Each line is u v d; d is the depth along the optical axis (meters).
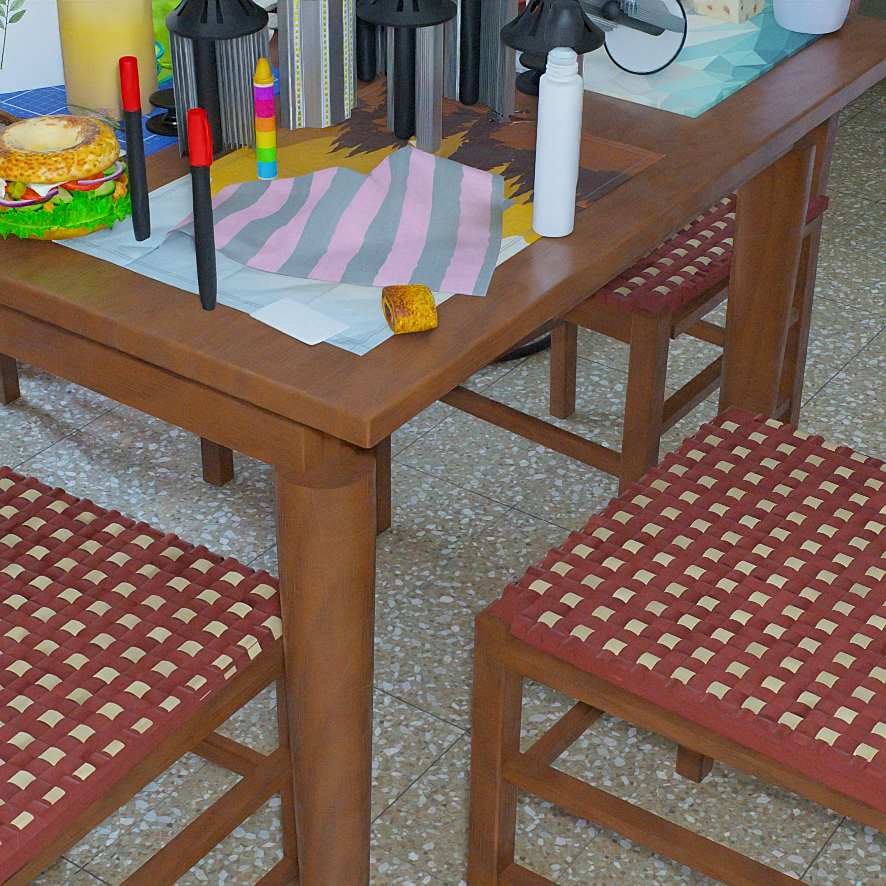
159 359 1.169
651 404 1.910
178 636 1.394
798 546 1.509
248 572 1.463
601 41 1.311
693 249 1.986
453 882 1.797
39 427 2.514
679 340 2.755
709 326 2.312
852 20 1.705
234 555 2.263
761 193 1.740
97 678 1.350
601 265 1.275
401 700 2.031
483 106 1.504
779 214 1.748
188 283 1.223
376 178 1.311
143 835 1.846
